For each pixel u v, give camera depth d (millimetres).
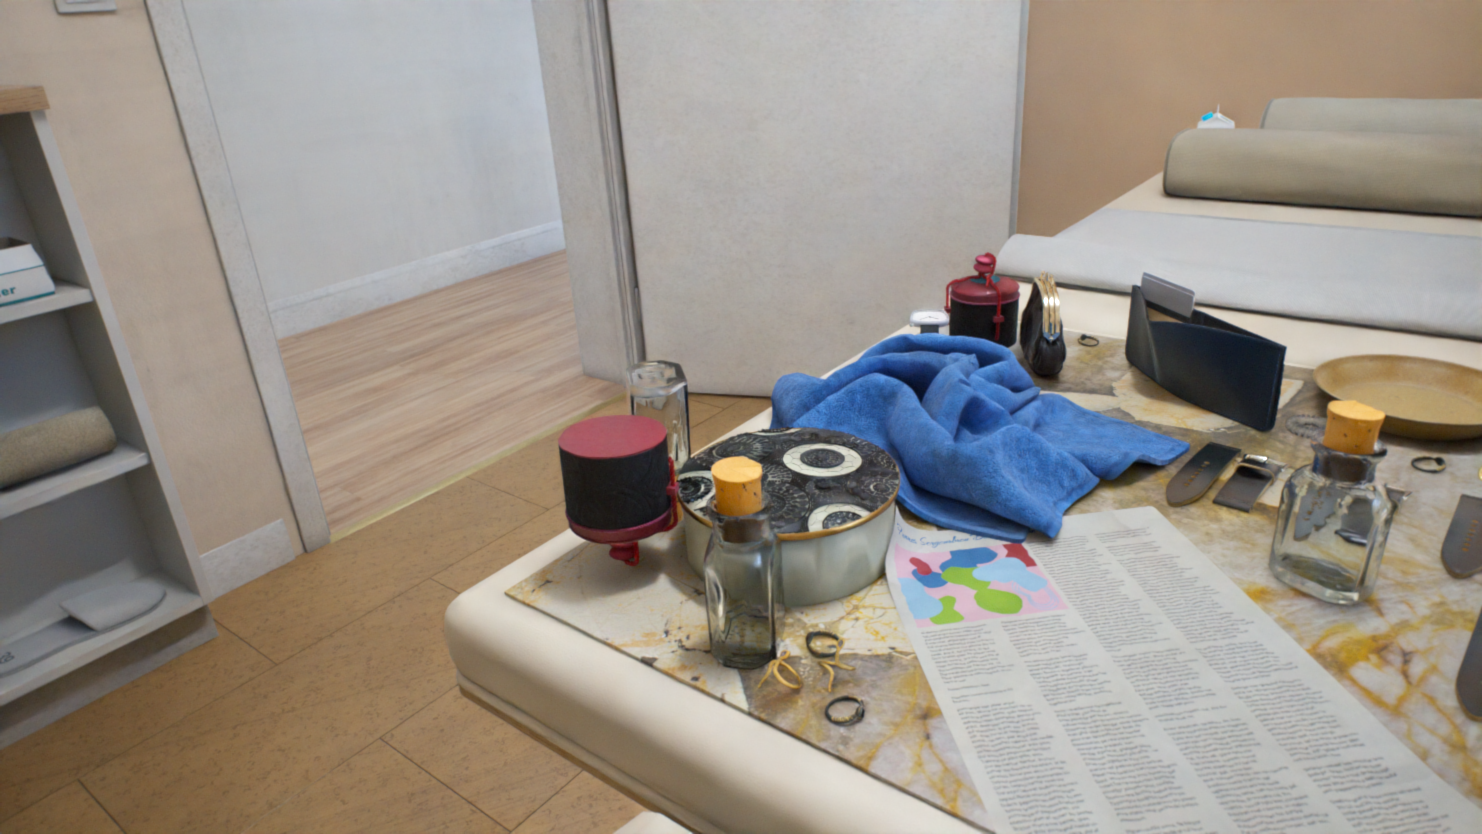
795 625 573
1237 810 428
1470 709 470
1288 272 1139
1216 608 561
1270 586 579
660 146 2259
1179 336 805
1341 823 418
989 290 947
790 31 2072
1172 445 746
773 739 491
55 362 1481
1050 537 633
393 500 2075
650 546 665
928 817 439
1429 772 440
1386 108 1556
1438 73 1779
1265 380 753
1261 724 475
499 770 1321
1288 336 964
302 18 3039
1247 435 763
